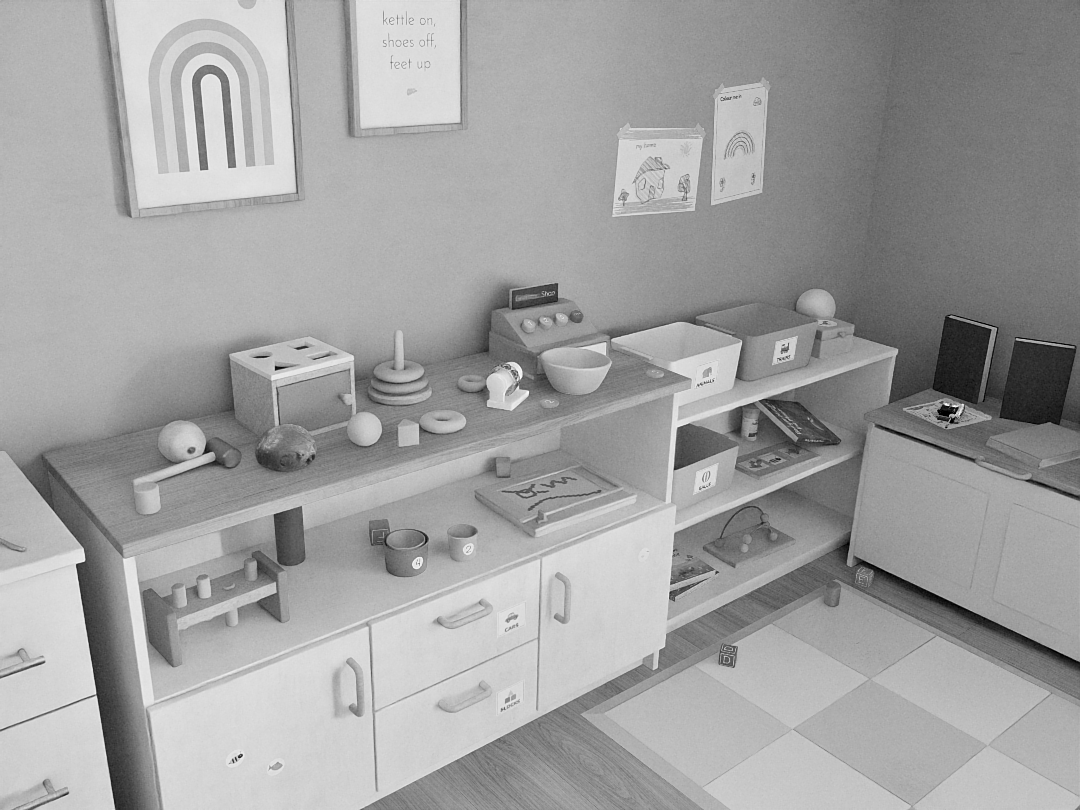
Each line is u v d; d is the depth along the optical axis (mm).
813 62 2828
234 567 2024
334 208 2027
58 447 1820
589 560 2191
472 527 2088
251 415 1874
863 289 3297
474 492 2356
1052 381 2718
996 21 2794
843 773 2172
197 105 1781
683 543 2956
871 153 3130
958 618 2750
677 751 2222
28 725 1483
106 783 1593
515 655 2130
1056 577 2504
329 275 2064
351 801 1953
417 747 2025
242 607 1893
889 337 3261
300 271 2020
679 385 2197
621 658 2370
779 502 3216
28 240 1688
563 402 2067
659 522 2308
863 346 2915
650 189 2569
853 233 3196
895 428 2751
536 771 2166
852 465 3090
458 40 2074
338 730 1878
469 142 2183
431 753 2056
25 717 1476
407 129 2053
